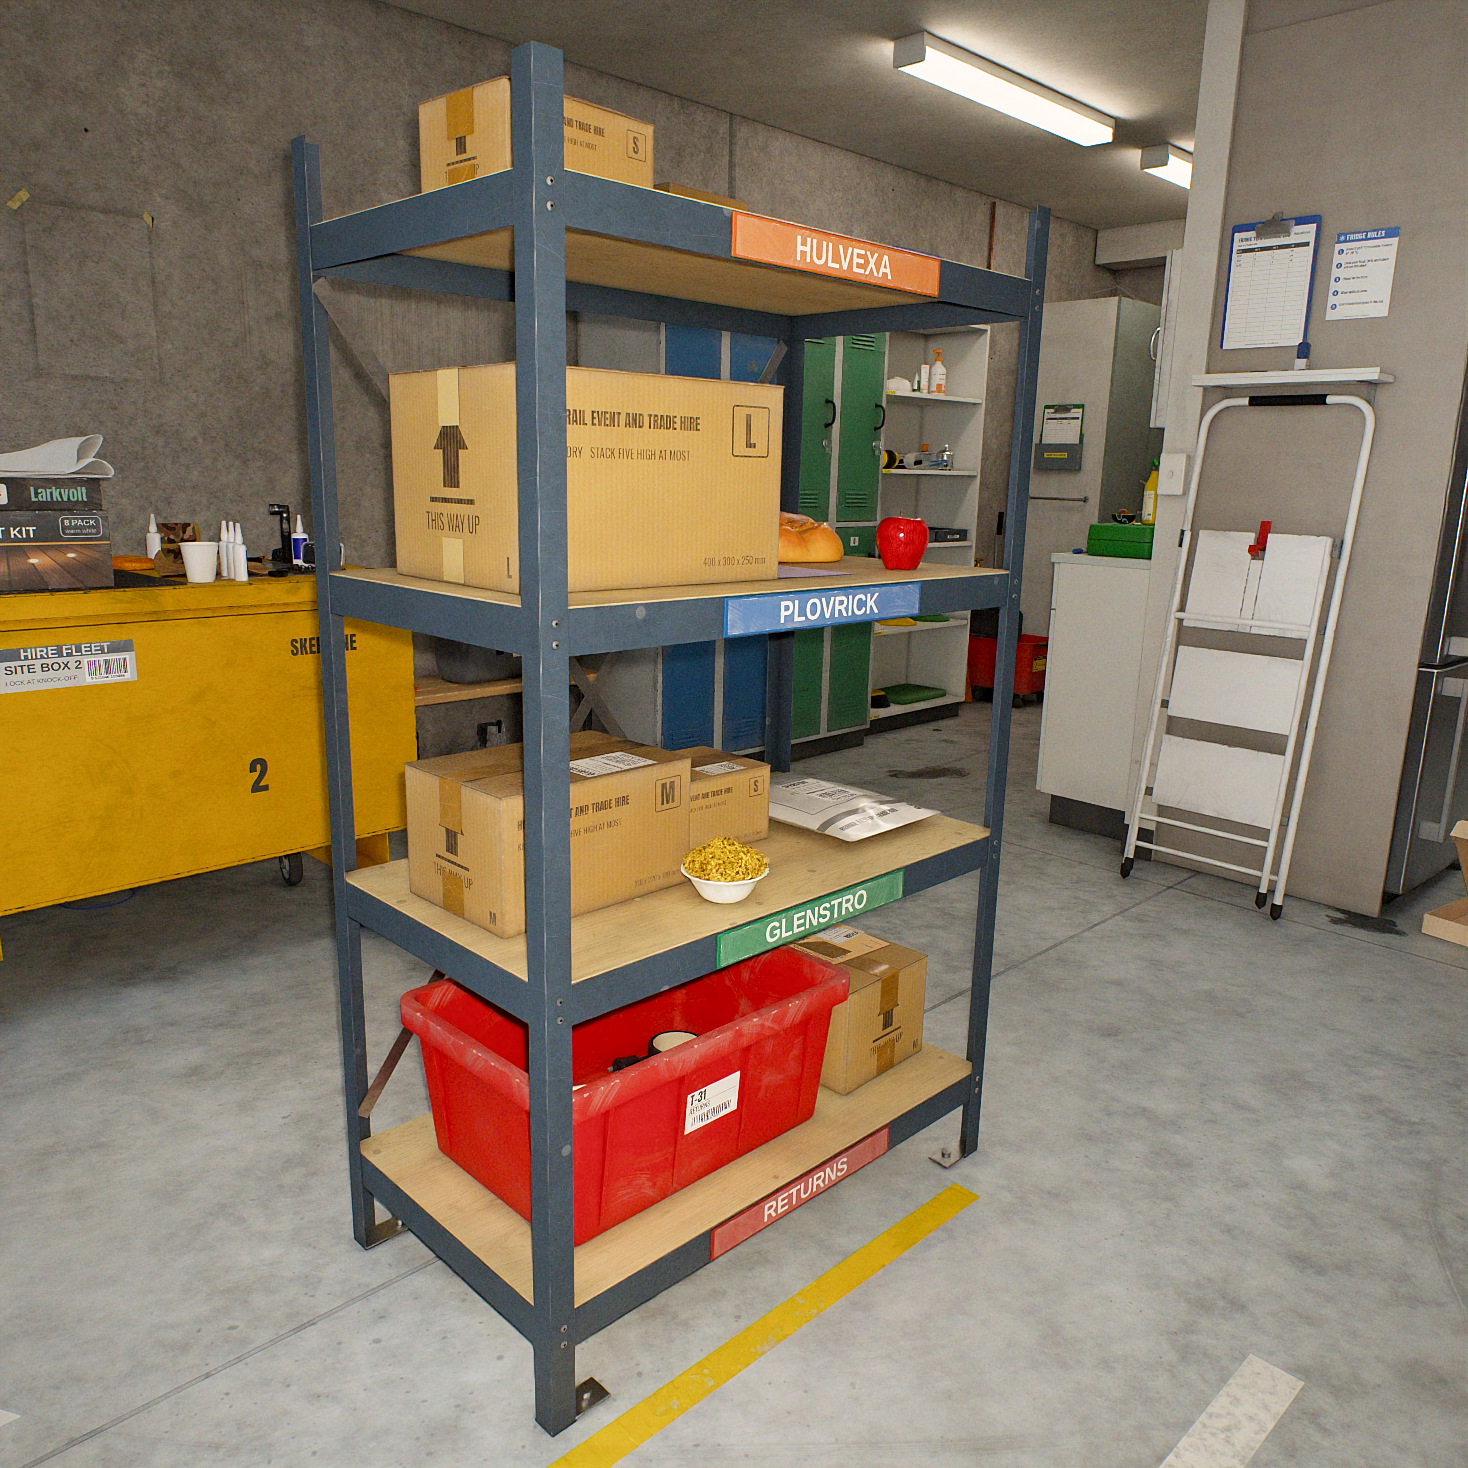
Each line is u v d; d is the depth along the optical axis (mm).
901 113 4366
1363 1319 1629
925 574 1689
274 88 3263
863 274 1420
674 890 1585
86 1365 1493
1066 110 4143
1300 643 3172
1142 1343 1573
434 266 1561
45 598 2233
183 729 2470
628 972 1353
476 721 4099
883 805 1882
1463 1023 2534
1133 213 5920
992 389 5922
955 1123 2097
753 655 4378
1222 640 3324
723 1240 1561
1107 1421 1442
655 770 1537
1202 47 3629
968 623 5520
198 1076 2195
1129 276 6491
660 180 4246
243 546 2522
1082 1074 2279
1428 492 2903
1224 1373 1524
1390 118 2848
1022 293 1666
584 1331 1407
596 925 1458
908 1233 1790
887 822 1832
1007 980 2696
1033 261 1669
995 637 5915
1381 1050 2404
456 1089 1604
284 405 3437
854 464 4591
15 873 2291
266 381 3388
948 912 3106
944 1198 1878
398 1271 1679
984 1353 1549
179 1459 1356
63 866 2351
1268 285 3091
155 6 3024
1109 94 4094
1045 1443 1407
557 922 1262
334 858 1606
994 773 1839
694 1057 1532
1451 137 2765
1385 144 2863
